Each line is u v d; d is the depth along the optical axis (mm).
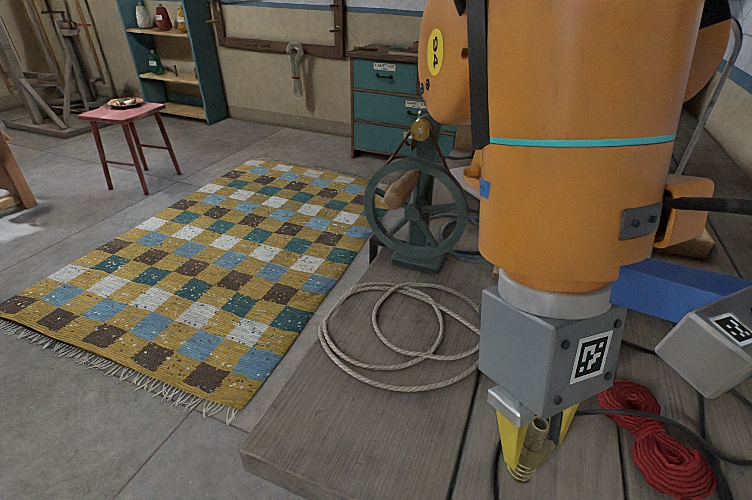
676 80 183
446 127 2683
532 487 357
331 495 353
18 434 1203
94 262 1898
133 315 1616
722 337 145
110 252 1968
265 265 1913
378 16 2889
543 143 197
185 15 3149
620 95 179
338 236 2142
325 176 2770
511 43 196
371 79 2702
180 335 1534
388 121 2811
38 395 1313
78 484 1091
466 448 386
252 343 1511
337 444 385
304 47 3171
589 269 208
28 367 1404
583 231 202
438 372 458
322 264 1932
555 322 234
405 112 2733
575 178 195
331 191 2582
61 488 1082
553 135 193
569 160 193
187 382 1361
